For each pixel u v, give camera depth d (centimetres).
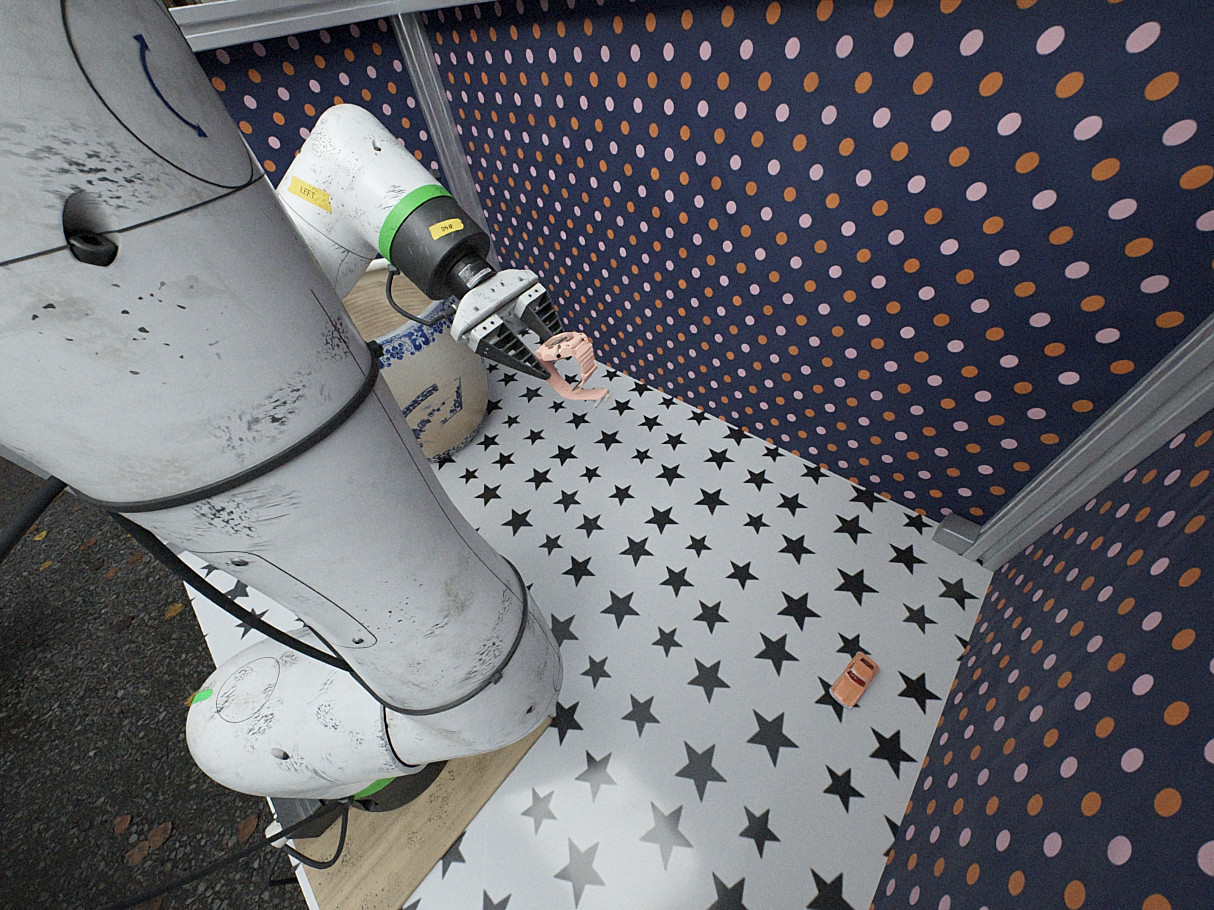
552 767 50.1
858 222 47.1
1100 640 31.8
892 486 66.1
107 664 142.6
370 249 48.6
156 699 133.2
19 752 127.5
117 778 120.0
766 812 45.4
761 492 71.7
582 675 56.2
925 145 39.6
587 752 50.7
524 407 92.8
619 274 77.5
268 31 59.3
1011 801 30.9
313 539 16.3
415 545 20.5
